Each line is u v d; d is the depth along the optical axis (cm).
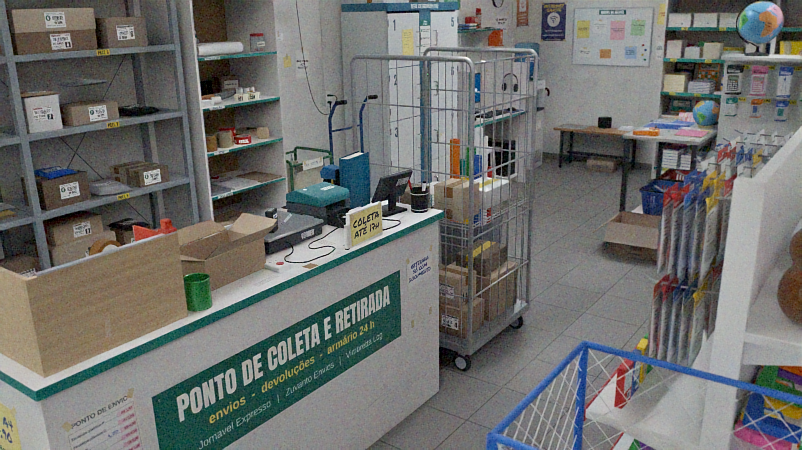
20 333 172.7
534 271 479.8
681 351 158.6
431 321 316.4
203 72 441.1
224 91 444.2
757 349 145.8
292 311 238.8
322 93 533.9
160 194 430.7
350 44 531.6
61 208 338.1
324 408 262.2
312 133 533.4
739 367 145.9
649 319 402.8
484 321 367.0
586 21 763.7
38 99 323.1
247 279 232.3
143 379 192.9
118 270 183.3
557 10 780.7
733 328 144.6
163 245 193.7
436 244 309.1
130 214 415.7
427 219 295.8
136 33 358.4
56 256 343.0
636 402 173.7
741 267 140.5
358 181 308.2
